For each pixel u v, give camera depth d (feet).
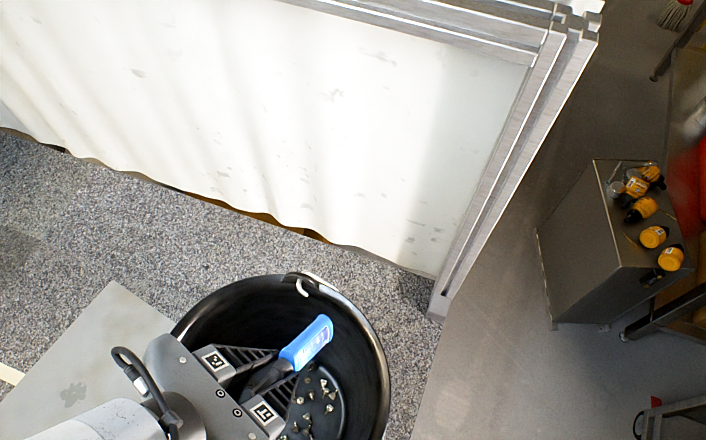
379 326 2.988
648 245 3.966
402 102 1.942
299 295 2.262
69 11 2.187
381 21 1.434
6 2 2.310
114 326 2.973
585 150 6.533
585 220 4.578
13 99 3.253
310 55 1.891
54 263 3.188
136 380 1.199
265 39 1.925
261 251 3.235
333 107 2.108
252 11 1.815
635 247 4.026
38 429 2.682
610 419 4.870
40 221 3.343
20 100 3.240
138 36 2.197
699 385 5.029
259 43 1.949
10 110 3.402
